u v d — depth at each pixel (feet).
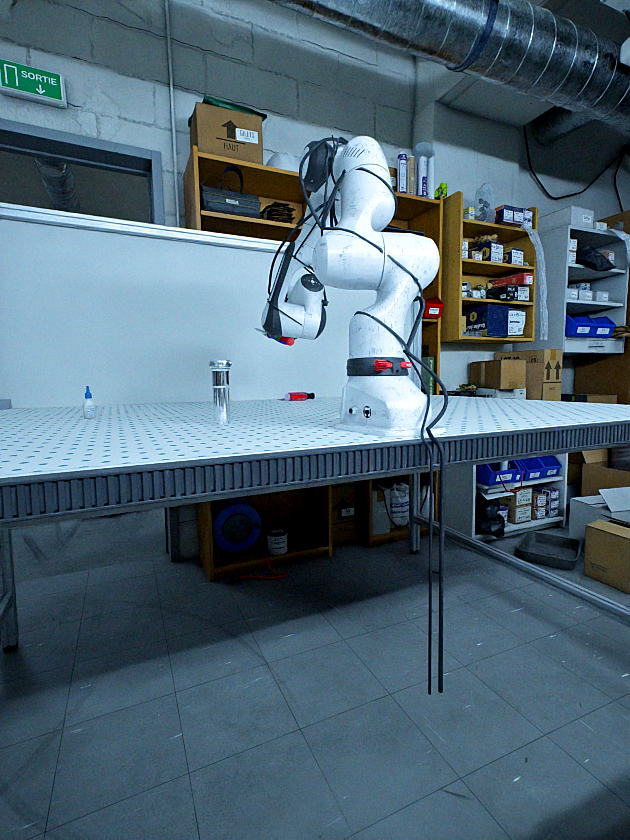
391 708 4.213
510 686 4.499
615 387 10.114
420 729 3.969
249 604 6.125
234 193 6.768
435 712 4.162
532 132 9.767
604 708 4.220
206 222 6.641
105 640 5.363
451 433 2.547
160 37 6.871
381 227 2.978
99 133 6.623
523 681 4.571
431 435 2.349
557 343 9.064
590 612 5.864
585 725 4.020
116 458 1.892
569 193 10.422
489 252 8.324
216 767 3.621
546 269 9.216
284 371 6.572
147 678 4.679
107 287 5.465
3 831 3.185
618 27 6.697
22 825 3.219
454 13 5.050
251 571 7.149
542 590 6.446
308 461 2.037
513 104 8.452
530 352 8.618
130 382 5.663
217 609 6.009
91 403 3.749
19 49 6.160
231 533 7.169
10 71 5.999
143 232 5.473
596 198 10.830
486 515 7.821
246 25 7.396
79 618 5.863
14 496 1.549
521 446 2.654
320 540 7.927
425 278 2.773
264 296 6.345
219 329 6.102
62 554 7.985
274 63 7.639
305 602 6.156
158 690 4.500
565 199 10.383
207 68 7.189
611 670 4.744
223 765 3.638
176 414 4.077
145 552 7.997
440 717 4.103
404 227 8.956
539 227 9.428
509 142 9.173
